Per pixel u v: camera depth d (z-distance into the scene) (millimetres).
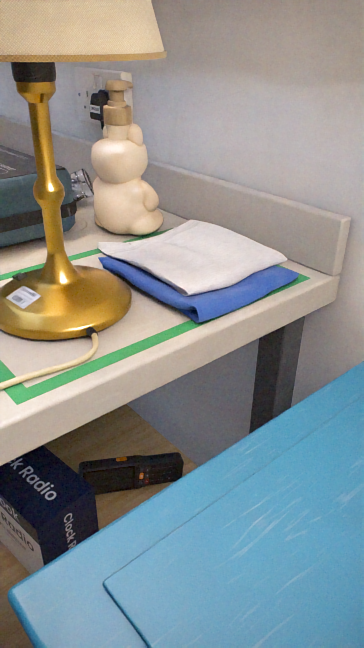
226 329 495
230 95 649
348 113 534
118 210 664
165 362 454
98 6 325
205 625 264
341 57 520
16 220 627
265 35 581
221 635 259
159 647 254
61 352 447
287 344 624
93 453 1000
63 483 742
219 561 295
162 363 452
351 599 277
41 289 484
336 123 548
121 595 277
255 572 290
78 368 425
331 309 635
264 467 360
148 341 464
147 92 773
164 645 255
